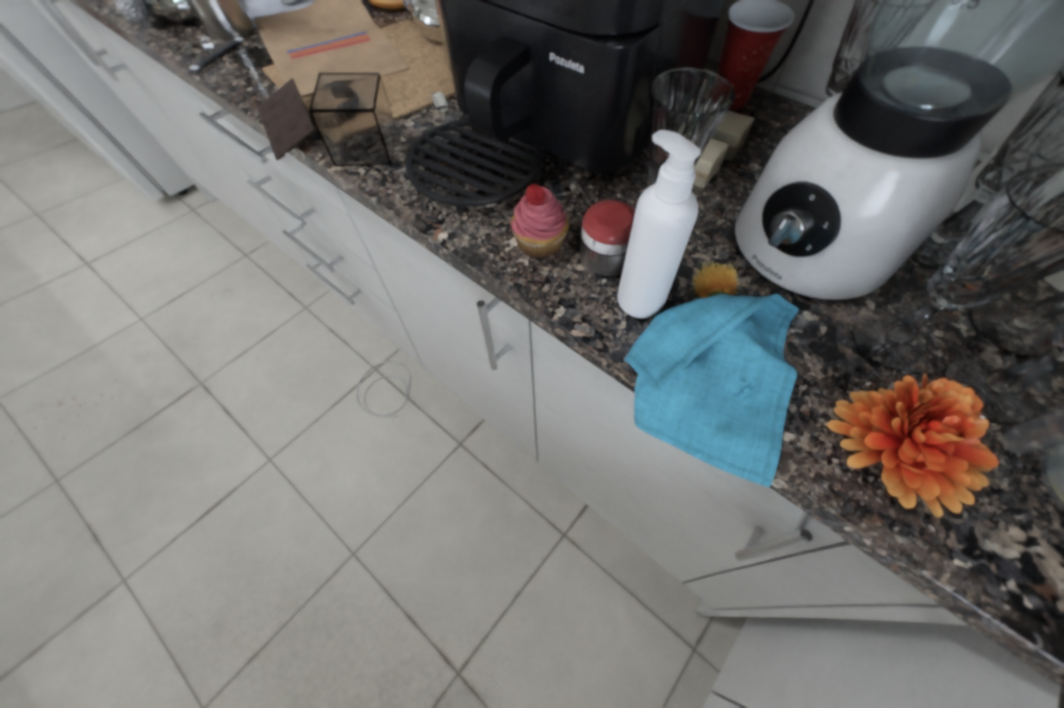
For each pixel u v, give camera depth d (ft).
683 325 1.413
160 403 4.642
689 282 1.603
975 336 1.472
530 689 3.375
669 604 3.648
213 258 5.683
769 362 1.349
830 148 1.246
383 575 3.783
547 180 1.883
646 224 1.189
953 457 1.170
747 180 1.887
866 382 1.389
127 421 4.545
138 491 4.184
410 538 3.932
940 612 1.411
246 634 3.588
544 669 3.435
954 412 1.125
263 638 3.571
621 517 3.154
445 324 2.808
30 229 5.942
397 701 3.352
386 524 3.995
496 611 3.637
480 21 1.614
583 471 2.998
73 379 4.803
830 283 1.450
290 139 2.006
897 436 1.147
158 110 4.155
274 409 4.589
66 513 4.103
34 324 5.173
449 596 3.696
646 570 3.779
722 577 2.577
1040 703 1.258
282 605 3.683
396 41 2.503
